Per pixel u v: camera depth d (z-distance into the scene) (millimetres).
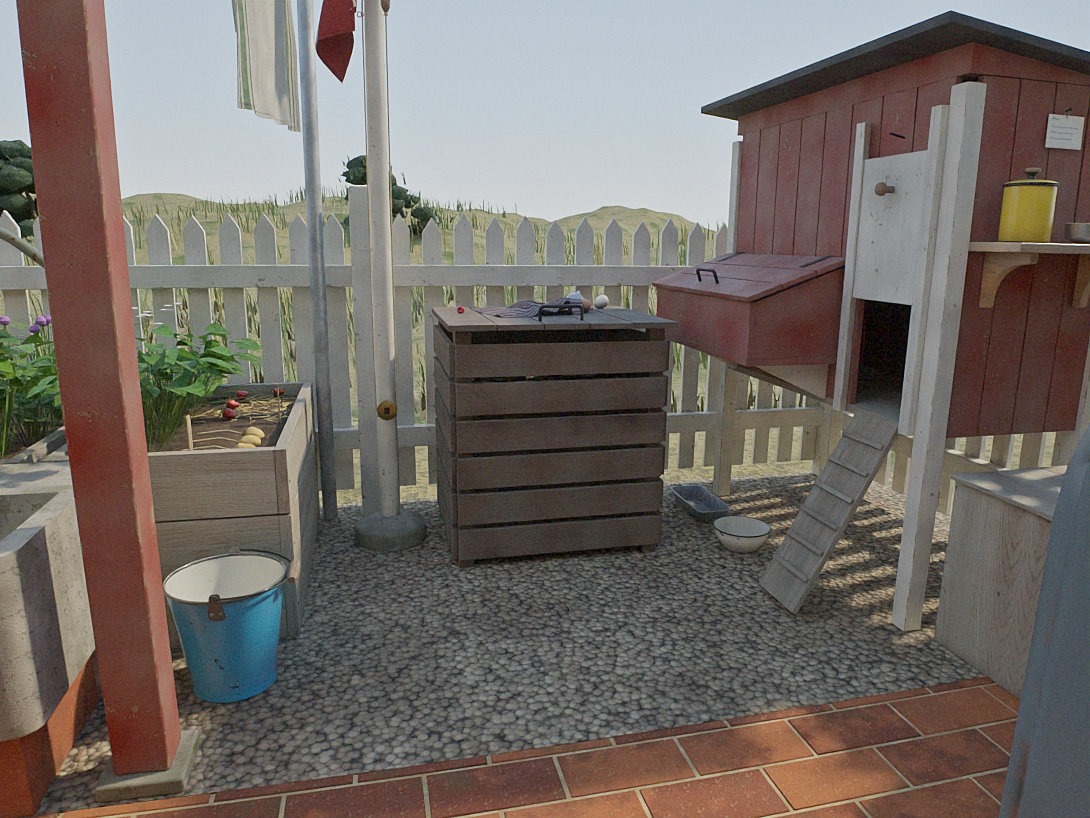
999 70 1564
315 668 1631
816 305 1989
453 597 1971
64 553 1269
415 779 1297
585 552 2270
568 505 2168
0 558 1075
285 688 1555
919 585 1790
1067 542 71
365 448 2485
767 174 2370
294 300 2450
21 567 1111
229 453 1635
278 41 1907
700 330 2243
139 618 1192
